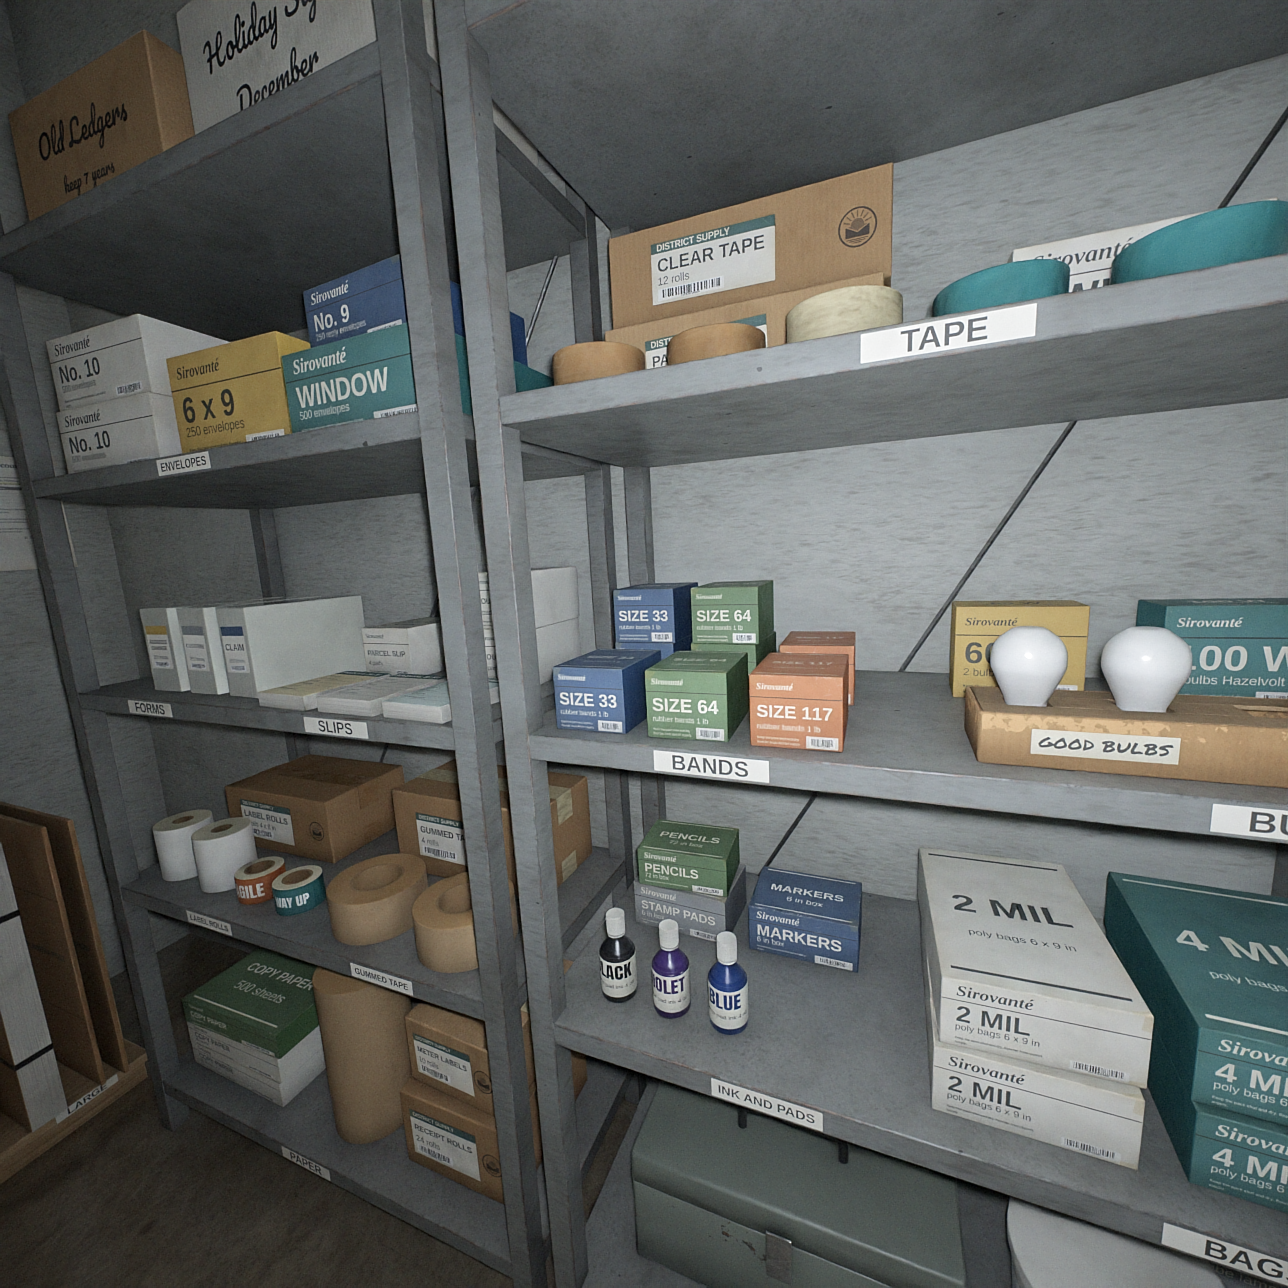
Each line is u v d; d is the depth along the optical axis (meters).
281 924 0.950
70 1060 1.239
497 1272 0.920
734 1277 0.772
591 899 0.976
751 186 0.807
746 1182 0.762
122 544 1.610
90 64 0.829
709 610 0.757
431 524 0.658
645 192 0.808
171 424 0.926
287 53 0.694
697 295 0.689
